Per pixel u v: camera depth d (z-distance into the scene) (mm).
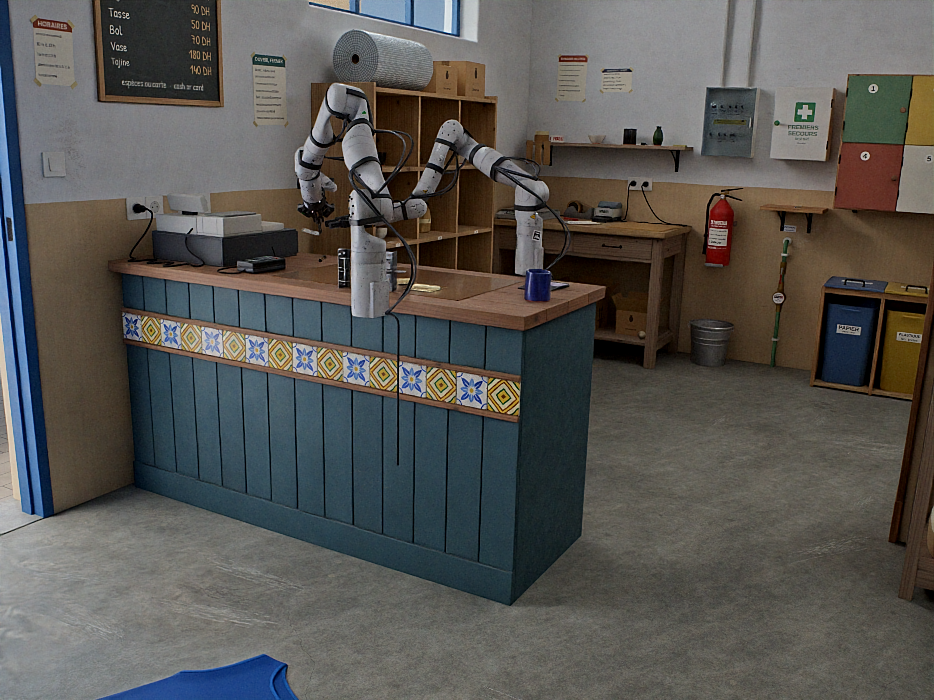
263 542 2941
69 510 3133
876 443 4092
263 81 3715
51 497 3076
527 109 5983
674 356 5665
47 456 3039
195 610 2507
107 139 3074
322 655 2310
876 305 5080
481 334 2453
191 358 3064
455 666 2280
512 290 2728
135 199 3210
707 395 4808
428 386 2571
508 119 5757
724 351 5425
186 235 3089
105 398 3229
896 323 4772
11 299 2892
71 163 2960
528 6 5778
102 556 2804
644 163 5664
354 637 2399
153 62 3186
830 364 5001
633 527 3137
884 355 4850
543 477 2666
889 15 4795
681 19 5362
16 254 2829
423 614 2527
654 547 2985
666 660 2329
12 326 2908
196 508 3189
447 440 2588
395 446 2687
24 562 2744
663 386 4962
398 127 4260
